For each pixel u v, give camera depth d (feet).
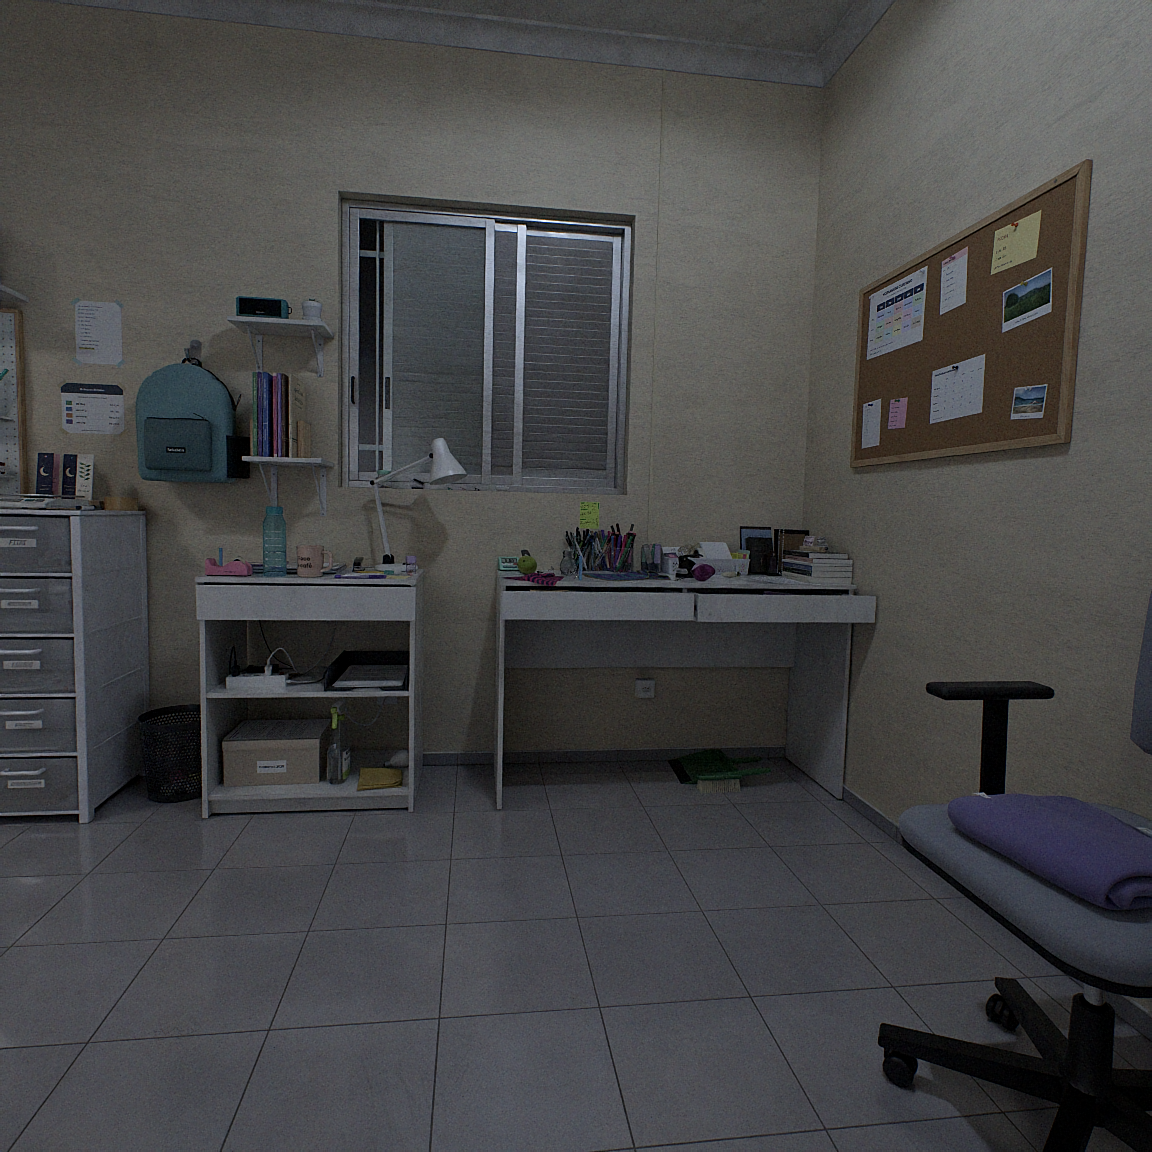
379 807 7.512
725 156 8.768
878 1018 4.565
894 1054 4.049
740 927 5.539
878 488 7.531
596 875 6.282
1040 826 3.432
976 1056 3.840
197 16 7.852
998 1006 4.503
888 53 7.463
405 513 8.604
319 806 7.428
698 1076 4.055
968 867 3.482
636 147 8.617
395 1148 3.551
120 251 7.963
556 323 9.039
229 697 7.137
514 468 9.022
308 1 7.840
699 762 9.190
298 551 7.169
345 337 8.544
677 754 9.282
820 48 8.469
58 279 7.903
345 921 5.488
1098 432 4.875
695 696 9.278
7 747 6.951
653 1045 4.284
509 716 8.973
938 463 6.559
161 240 8.009
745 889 6.108
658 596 7.255
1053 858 3.226
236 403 8.251
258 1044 4.213
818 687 8.591
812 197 8.953
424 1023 4.420
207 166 8.010
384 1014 4.489
